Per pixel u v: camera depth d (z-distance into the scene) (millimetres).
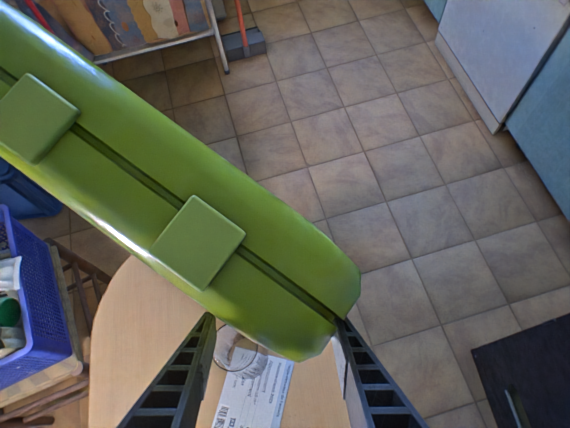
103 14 1553
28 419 1244
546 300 1457
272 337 144
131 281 778
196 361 147
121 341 730
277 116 1893
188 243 140
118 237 149
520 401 1127
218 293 144
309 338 147
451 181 1688
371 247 1587
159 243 139
